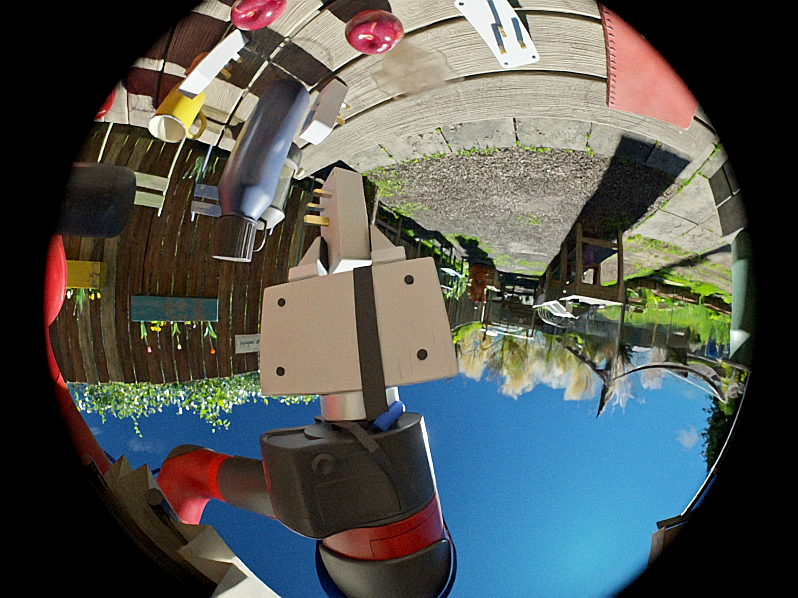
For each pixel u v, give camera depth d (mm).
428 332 118
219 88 118
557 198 1331
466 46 106
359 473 77
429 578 50
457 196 1801
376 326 118
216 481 153
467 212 2146
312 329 121
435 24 85
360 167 1496
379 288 129
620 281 1323
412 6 59
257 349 1492
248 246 200
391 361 113
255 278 1434
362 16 63
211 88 109
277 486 60
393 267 133
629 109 68
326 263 167
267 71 127
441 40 104
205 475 152
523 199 1545
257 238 1387
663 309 3243
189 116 111
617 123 107
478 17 54
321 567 61
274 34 69
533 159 987
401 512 72
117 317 457
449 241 3409
